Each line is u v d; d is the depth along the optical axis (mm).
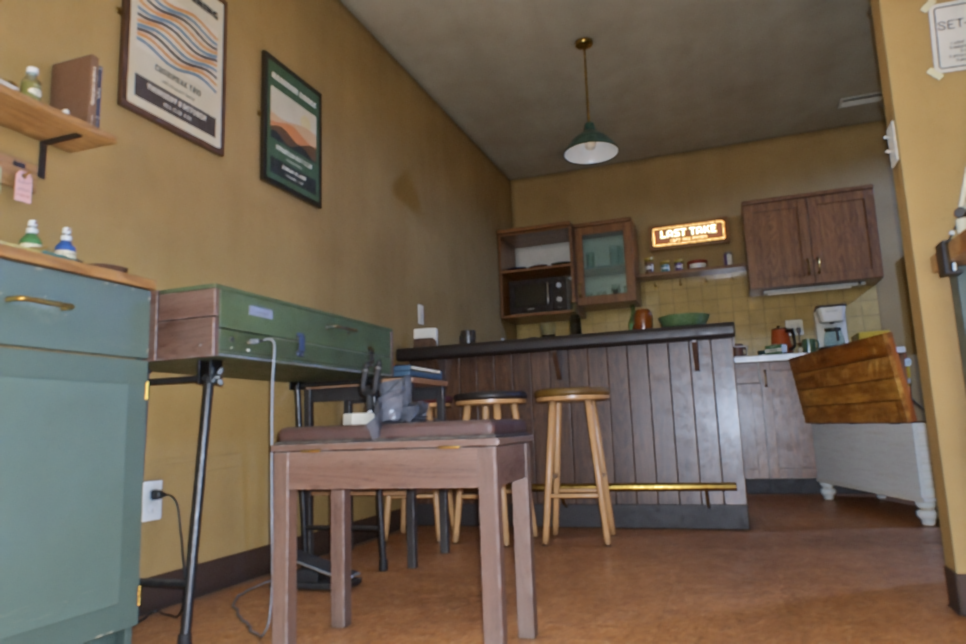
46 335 1438
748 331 5110
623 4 3492
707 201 5345
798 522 3216
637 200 5535
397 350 3614
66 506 1445
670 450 3228
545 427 3447
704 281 5266
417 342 3684
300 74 2987
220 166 2449
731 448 3138
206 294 1714
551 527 3348
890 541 2660
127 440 1606
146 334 1686
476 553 2733
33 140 1779
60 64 1829
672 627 1662
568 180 5759
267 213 2682
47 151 1814
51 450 1425
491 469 1432
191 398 2222
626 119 4823
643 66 4110
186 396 2202
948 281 1771
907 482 3084
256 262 2593
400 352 3602
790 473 4373
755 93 4507
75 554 1455
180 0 2308
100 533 1516
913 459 3026
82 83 1792
